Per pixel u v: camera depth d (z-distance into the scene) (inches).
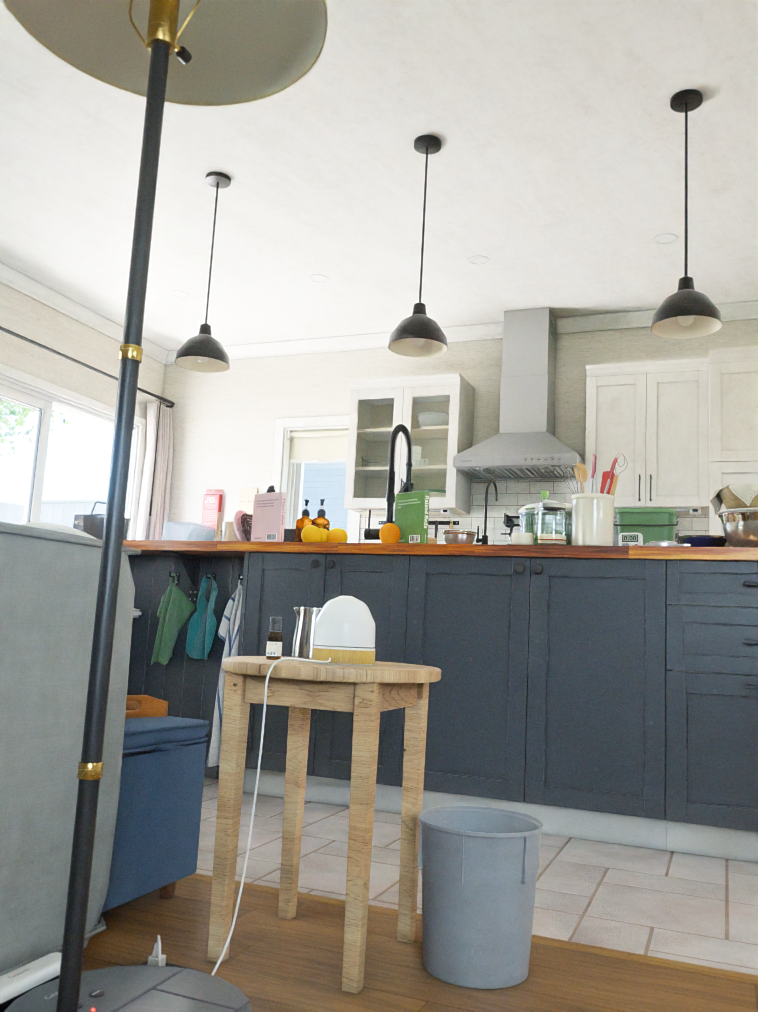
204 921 70.64
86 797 34.01
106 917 70.37
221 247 190.85
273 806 116.17
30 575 52.09
